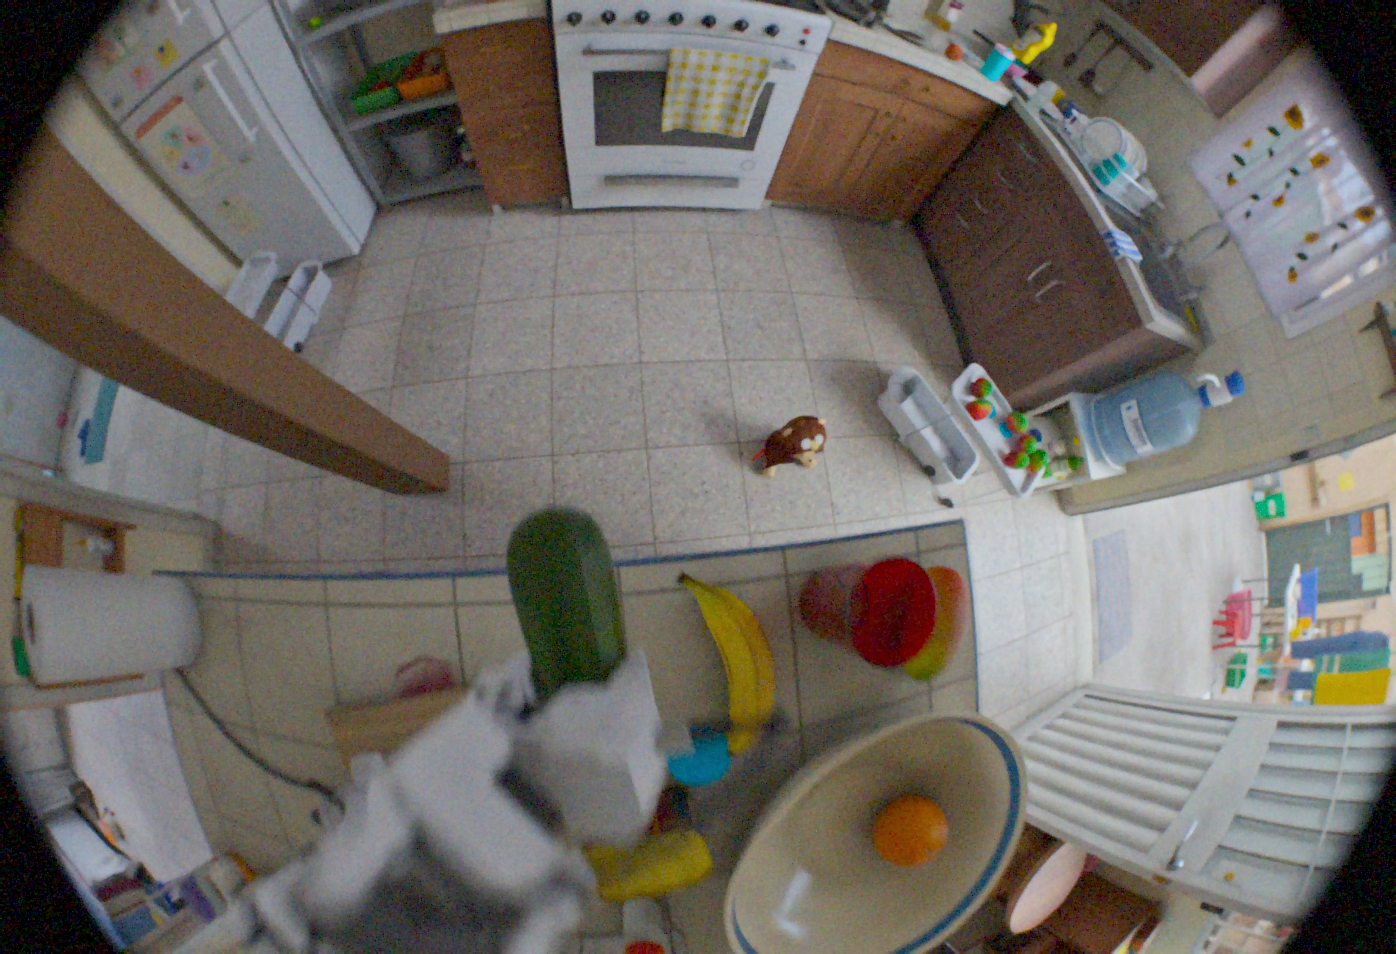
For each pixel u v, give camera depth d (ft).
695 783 1.032
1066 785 2.731
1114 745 2.884
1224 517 6.558
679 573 1.184
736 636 1.055
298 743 0.857
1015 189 3.456
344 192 3.502
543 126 3.448
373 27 2.320
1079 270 2.970
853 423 4.766
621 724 0.370
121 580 0.521
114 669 0.390
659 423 4.416
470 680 1.030
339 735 0.861
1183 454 3.052
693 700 1.115
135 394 3.117
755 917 0.823
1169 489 3.285
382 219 4.439
